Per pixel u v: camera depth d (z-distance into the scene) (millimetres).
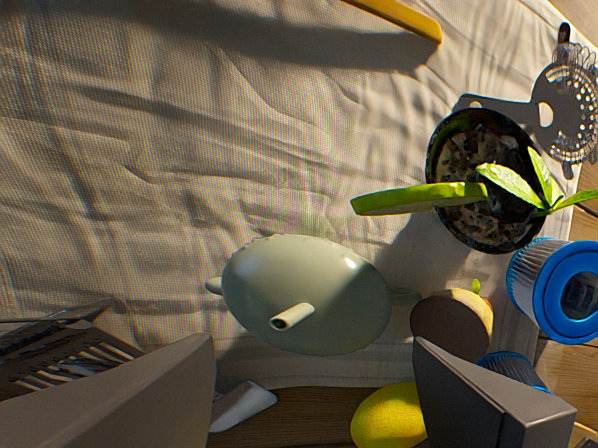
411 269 247
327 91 179
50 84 136
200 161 168
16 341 143
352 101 186
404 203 82
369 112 192
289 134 180
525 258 273
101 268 167
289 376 238
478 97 214
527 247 284
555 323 237
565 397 425
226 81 160
